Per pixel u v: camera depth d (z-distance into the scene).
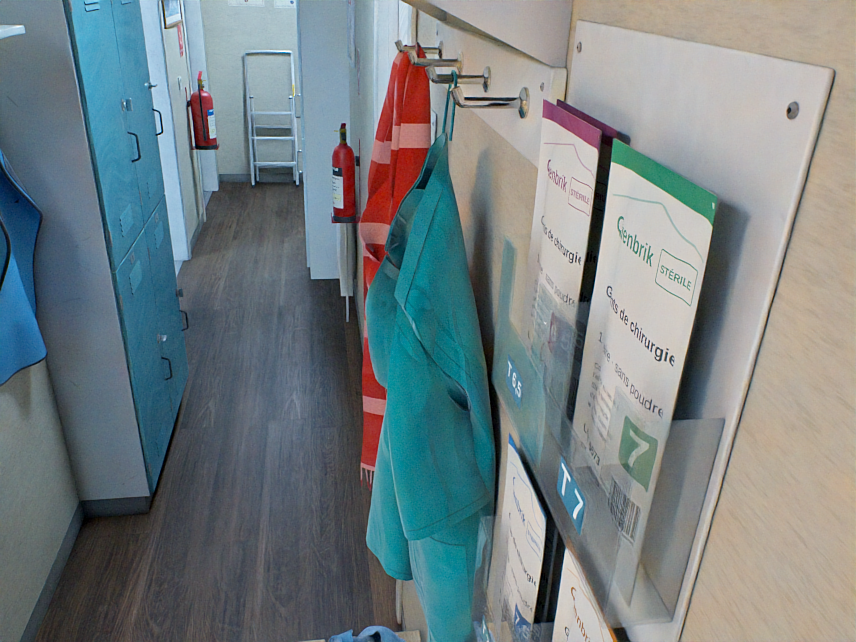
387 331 1.116
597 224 0.527
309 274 4.724
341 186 3.443
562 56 0.613
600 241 0.516
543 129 0.593
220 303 4.277
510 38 0.600
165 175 4.608
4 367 1.944
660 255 0.395
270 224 5.610
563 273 0.554
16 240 2.041
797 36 0.323
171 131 4.493
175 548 2.479
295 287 4.526
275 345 3.826
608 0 0.526
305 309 4.240
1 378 1.936
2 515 1.950
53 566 2.292
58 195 2.071
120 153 2.301
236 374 3.543
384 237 1.199
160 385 2.750
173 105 4.487
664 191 0.397
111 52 2.240
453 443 0.864
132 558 2.431
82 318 2.248
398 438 0.822
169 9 4.497
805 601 0.332
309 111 4.184
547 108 0.580
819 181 0.313
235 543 2.509
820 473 0.319
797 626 0.338
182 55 4.921
